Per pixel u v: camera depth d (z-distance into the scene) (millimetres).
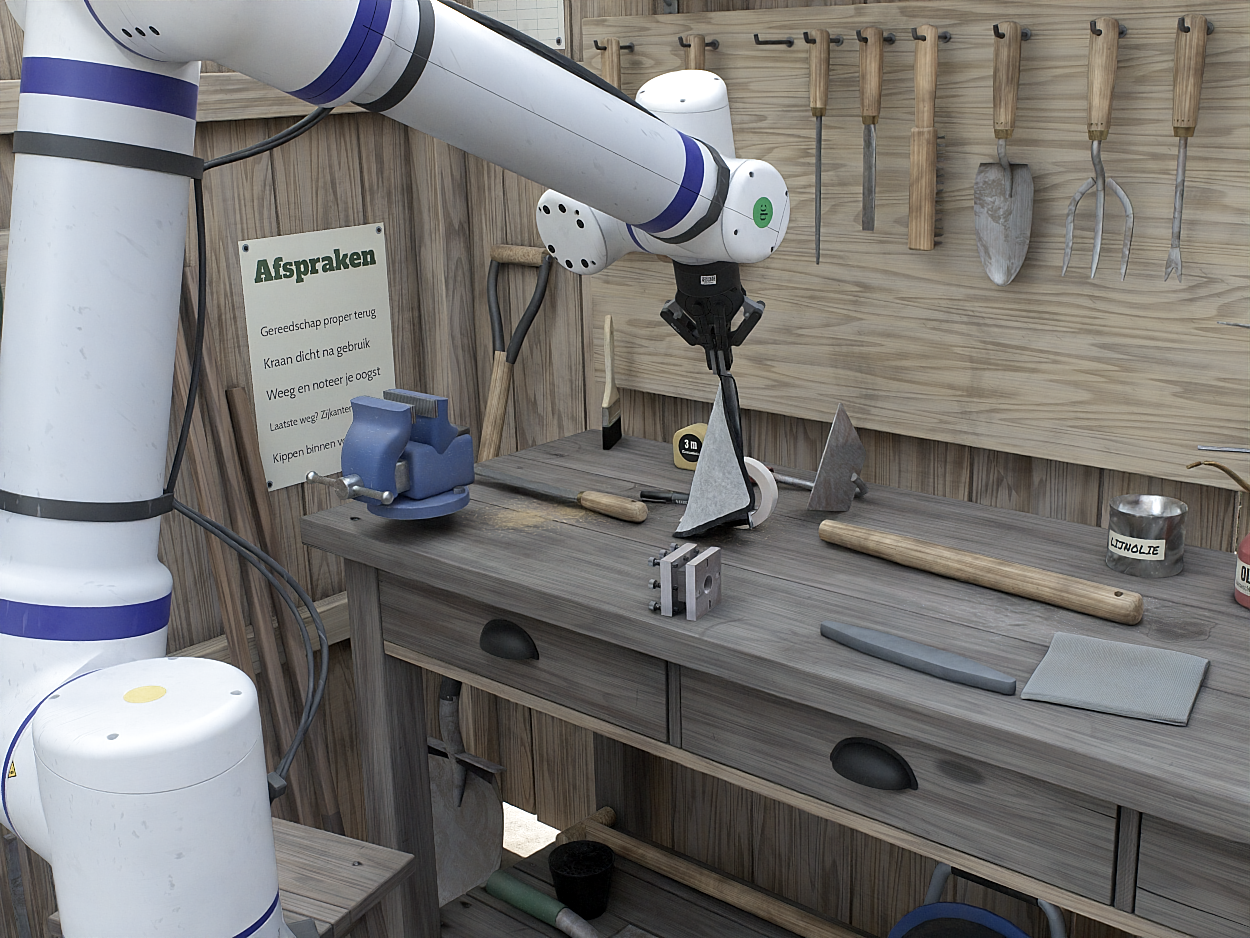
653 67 2157
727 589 1684
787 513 1953
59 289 1088
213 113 2196
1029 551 1780
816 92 1914
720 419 1778
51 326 1092
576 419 2521
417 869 2131
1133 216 1703
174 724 1004
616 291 2308
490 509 2008
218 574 2269
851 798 1513
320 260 2439
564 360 2508
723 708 1605
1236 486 1723
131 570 1149
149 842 1000
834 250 2020
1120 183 1733
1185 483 1827
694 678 1624
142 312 1116
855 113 1949
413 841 2115
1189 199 1683
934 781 1438
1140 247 1734
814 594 1661
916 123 1835
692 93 1528
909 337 1972
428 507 1856
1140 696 1364
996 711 1357
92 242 1086
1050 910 1667
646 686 1678
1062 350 1830
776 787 1582
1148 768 1243
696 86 1541
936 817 1446
